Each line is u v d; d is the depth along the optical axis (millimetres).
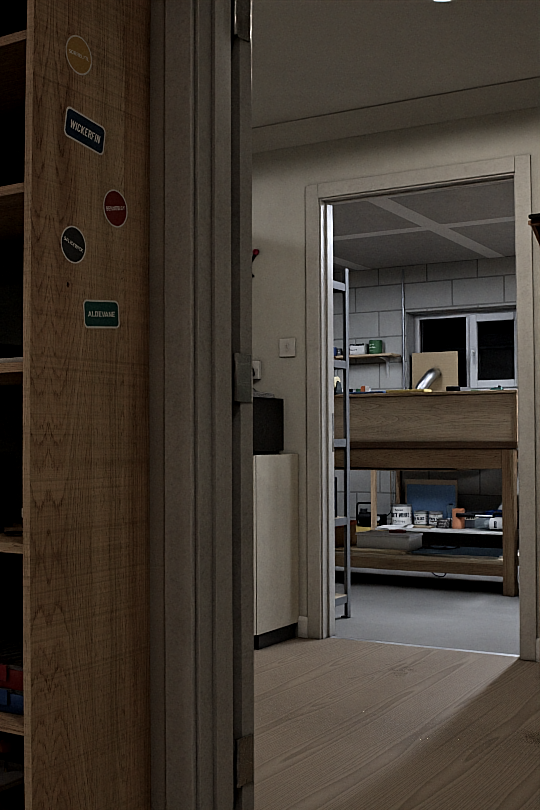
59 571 1813
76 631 1848
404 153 4516
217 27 2055
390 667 4070
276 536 4562
